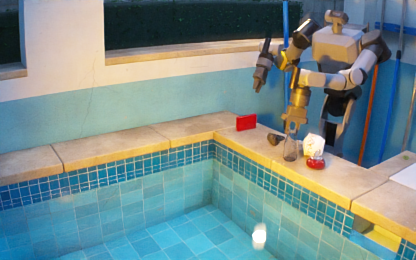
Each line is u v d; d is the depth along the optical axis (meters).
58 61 1.781
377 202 1.372
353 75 1.721
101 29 1.864
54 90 1.809
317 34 2.002
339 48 1.913
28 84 1.722
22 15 1.667
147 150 1.893
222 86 2.400
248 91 2.533
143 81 2.082
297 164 1.699
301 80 1.659
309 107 2.935
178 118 2.278
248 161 1.914
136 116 2.116
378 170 1.635
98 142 1.896
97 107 1.968
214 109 2.413
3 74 1.632
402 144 2.950
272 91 2.659
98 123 1.995
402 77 3.067
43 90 1.775
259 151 1.834
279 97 2.714
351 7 3.142
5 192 1.538
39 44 1.702
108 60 1.930
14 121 1.726
